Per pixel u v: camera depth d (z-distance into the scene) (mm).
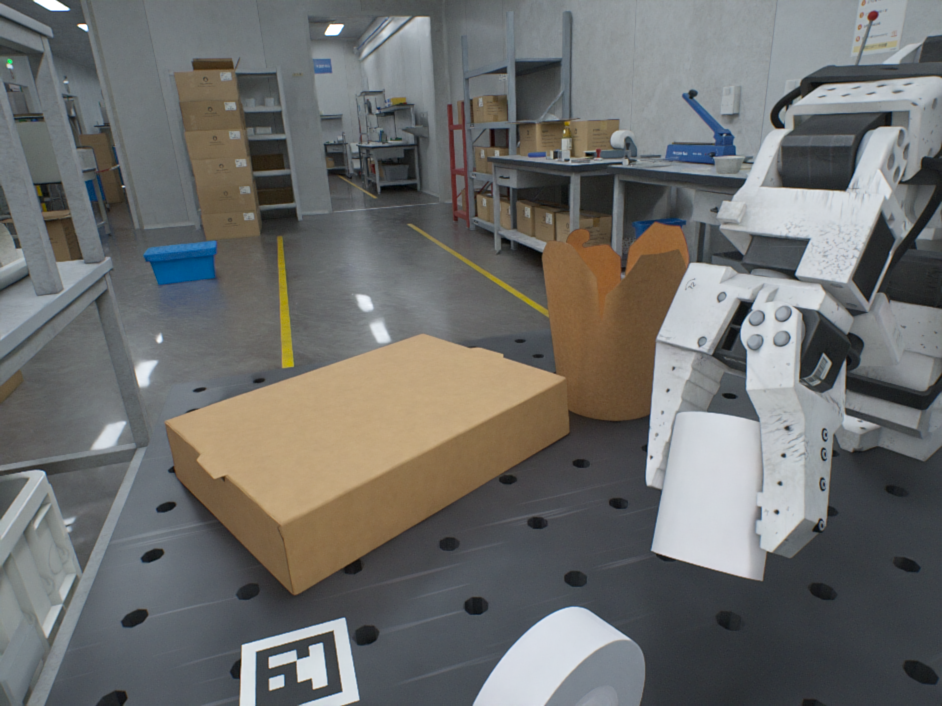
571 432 454
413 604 297
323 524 309
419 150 9905
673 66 3466
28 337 1045
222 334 3184
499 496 380
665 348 270
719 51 3099
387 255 4980
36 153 5840
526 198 5859
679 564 315
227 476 335
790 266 237
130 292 4187
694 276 263
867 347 291
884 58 2277
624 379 452
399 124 10620
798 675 249
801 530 208
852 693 240
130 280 4556
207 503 379
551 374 446
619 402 461
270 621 291
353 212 7757
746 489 221
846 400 396
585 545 333
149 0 6539
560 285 448
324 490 316
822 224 230
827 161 242
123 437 2120
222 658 272
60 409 2372
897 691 240
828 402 235
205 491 374
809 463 210
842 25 2421
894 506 351
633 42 3802
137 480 419
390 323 3224
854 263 217
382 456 346
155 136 6985
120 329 1577
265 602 303
